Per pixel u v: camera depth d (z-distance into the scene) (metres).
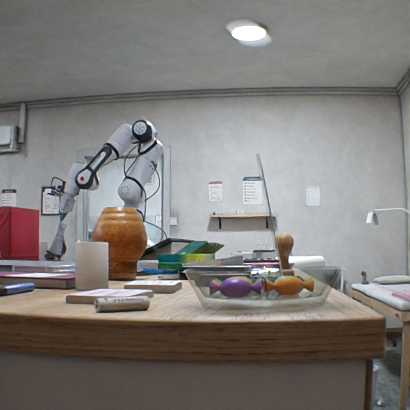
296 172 5.686
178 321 0.350
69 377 0.365
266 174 5.719
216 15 3.904
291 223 5.647
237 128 5.796
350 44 4.417
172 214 5.795
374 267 5.509
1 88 5.480
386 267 5.494
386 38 4.224
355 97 5.680
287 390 0.348
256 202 5.705
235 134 5.792
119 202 9.117
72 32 4.130
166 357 0.349
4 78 5.157
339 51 4.599
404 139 5.535
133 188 2.666
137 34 4.246
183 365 0.357
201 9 3.796
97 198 9.167
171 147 5.859
